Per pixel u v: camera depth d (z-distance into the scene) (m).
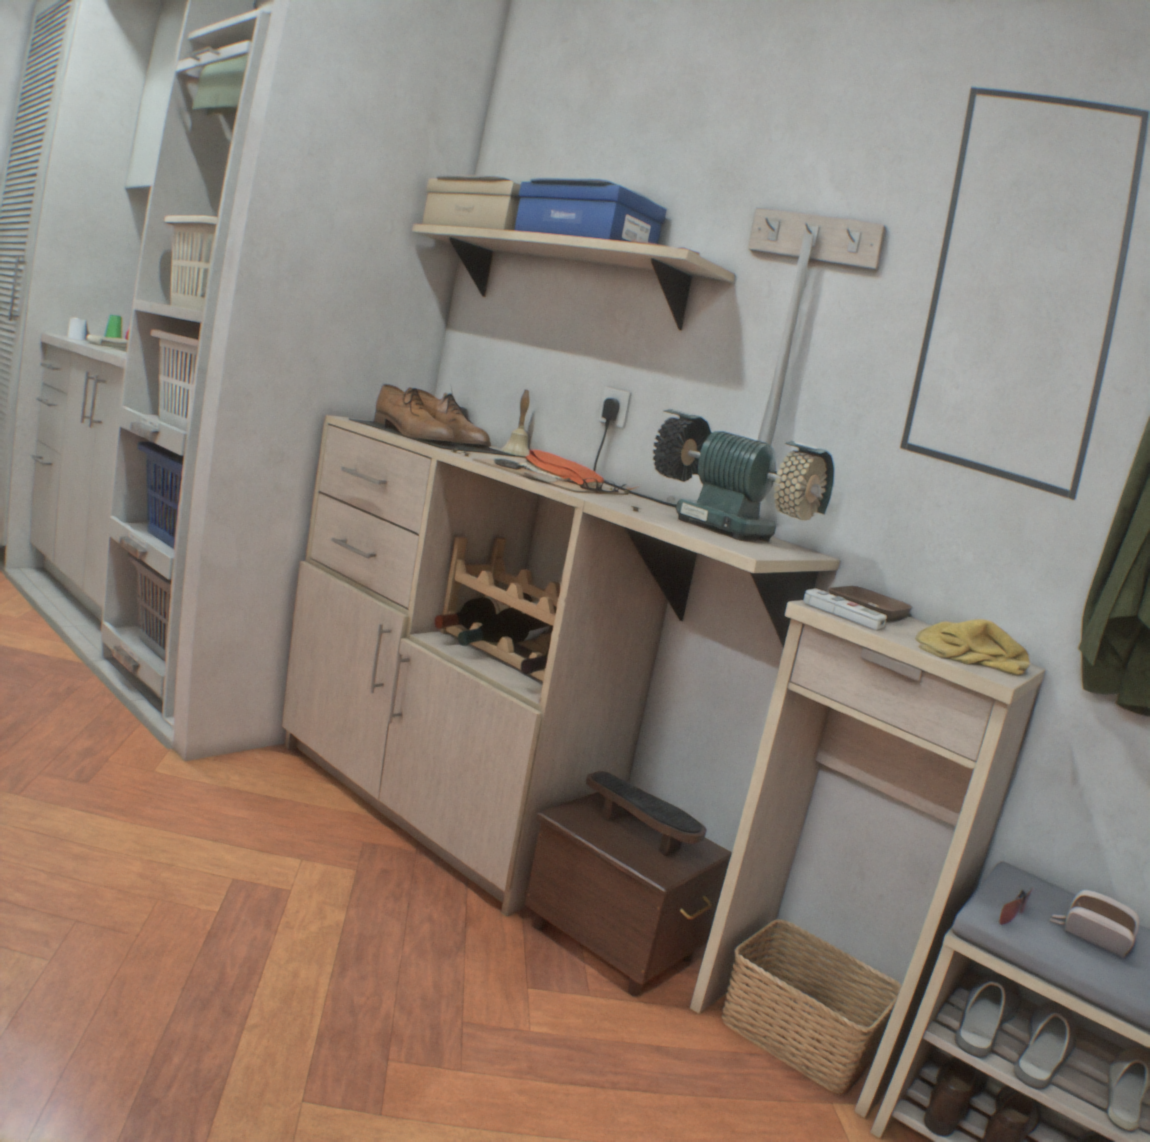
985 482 1.711
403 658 2.180
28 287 3.125
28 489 3.375
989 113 1.629
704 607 2.137
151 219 2.510
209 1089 1.331
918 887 1.843
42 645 2.774
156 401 2.719
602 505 1.817
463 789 2.077
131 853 1.874
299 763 2.501
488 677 2.035
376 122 2.211
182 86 2.433
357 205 2.254
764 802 1.771
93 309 3.372
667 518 1.862
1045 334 1.611
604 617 2.008
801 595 1.915
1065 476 1.611
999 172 1.632
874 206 1.805
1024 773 1.693
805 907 2.013
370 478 2.198
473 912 2.028
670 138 2.106
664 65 2.099
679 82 2.076
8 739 2.158
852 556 1.900
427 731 2.142
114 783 2.124
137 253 3.446
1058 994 1.352
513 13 2.396
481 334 2.536
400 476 2.181
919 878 1.841
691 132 2.068
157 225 2.532
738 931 1.880
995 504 1.702
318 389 2.343
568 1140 1.437
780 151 1.929
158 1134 1.212
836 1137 1.559
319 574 2.380
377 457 2.233
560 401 2.370
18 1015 1.328
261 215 2.051
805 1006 1.703
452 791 2.101
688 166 2.081
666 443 1.924
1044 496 1.639
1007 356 1.662
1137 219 1.474
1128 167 1.471
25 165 3.186
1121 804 1.573
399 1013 1.643
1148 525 1.384
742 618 2.076
